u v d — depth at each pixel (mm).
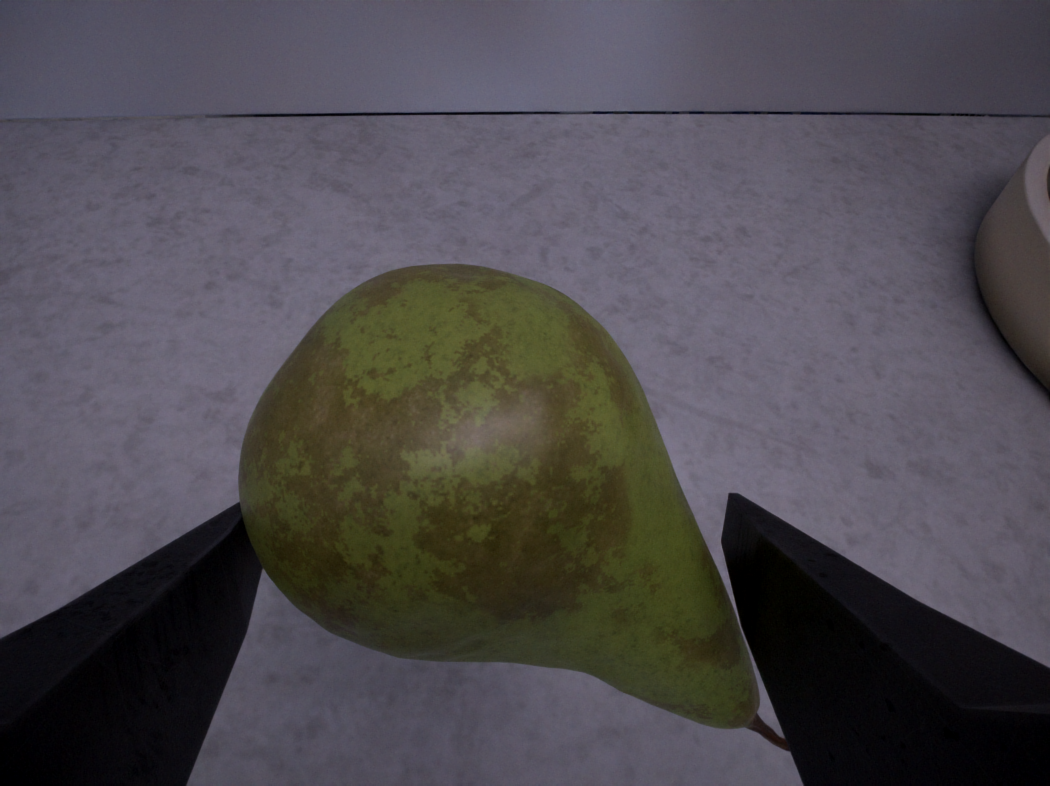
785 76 401
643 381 287
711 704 120
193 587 98
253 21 330
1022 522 266
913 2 378
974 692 74
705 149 388
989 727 68
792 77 402
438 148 364
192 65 341
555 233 335
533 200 347
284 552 96
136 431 251
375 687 209
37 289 284
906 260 350
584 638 108
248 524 101
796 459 272
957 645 82
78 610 86
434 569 90
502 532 91
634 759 204
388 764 197
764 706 217
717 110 411
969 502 269
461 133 374
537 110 392
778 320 316
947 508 266
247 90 355
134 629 86
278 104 364
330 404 93
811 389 294
